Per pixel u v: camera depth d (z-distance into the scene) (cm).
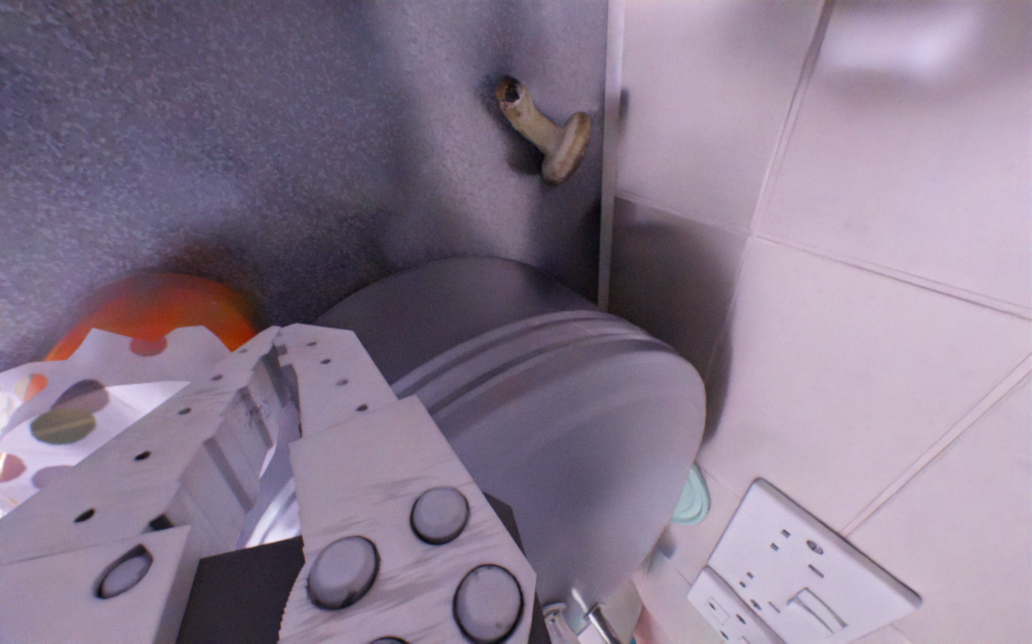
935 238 13.1
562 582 15.3
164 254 14.1
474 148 18.8
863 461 18.6
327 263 17.6
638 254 25.6
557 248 25.4
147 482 5.2
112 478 5.2
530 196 22.1
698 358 25.0
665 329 26.5
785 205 16.6
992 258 12.2
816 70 13.8
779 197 16.7
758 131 16.3
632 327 18.2
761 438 23.4
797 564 24.1
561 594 15.8
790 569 24.8
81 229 12.6
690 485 31.0
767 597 28.2
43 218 12.0
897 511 18.2
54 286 12.9
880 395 16.7
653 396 15.4
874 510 19.3
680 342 25.8
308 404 6.6
